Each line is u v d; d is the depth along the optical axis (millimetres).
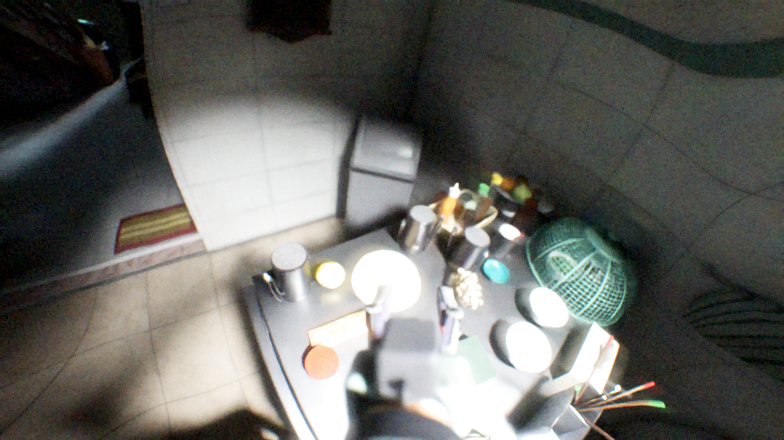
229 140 1045
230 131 1024
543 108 923
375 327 139
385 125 1223
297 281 467
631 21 560
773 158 397
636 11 531
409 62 1362
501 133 1108
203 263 1263
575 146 861
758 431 518
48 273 851
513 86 998
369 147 1214
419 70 1417
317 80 1126
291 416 367
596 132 786
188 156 965
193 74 794
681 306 594
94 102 2534
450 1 1109
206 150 1004
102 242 1094
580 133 834
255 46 876
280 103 1089
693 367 563
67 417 574
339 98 1256
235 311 1112
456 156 1367
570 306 608
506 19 925
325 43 1035
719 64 417
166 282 1106
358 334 493
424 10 1196
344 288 571
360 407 82
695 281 550
